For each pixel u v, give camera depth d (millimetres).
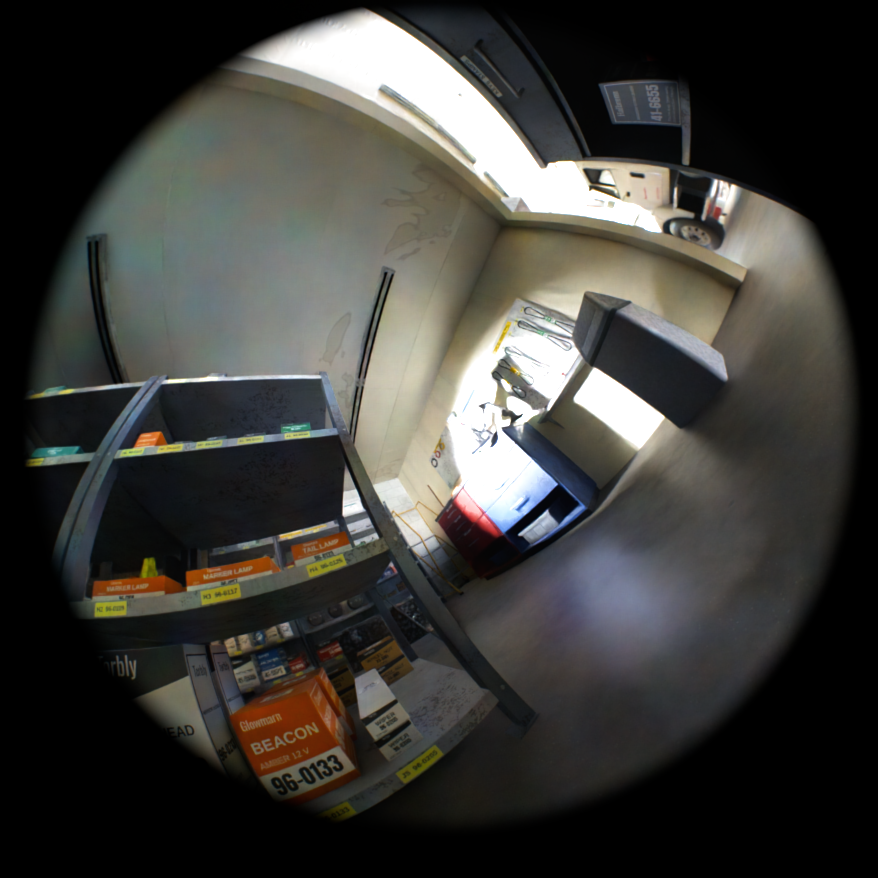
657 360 618
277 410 741
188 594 118
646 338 621
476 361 2317
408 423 3162
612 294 1168
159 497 253
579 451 1537
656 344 592
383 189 1041
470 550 1894
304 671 858
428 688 252
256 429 716
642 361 686
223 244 677
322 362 1784
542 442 1648
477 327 2253
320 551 327
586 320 907
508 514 1538
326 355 1767
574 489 1215
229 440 379
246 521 523
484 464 1703
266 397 677
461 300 2258
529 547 1445
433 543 3124
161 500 260
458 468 2662
